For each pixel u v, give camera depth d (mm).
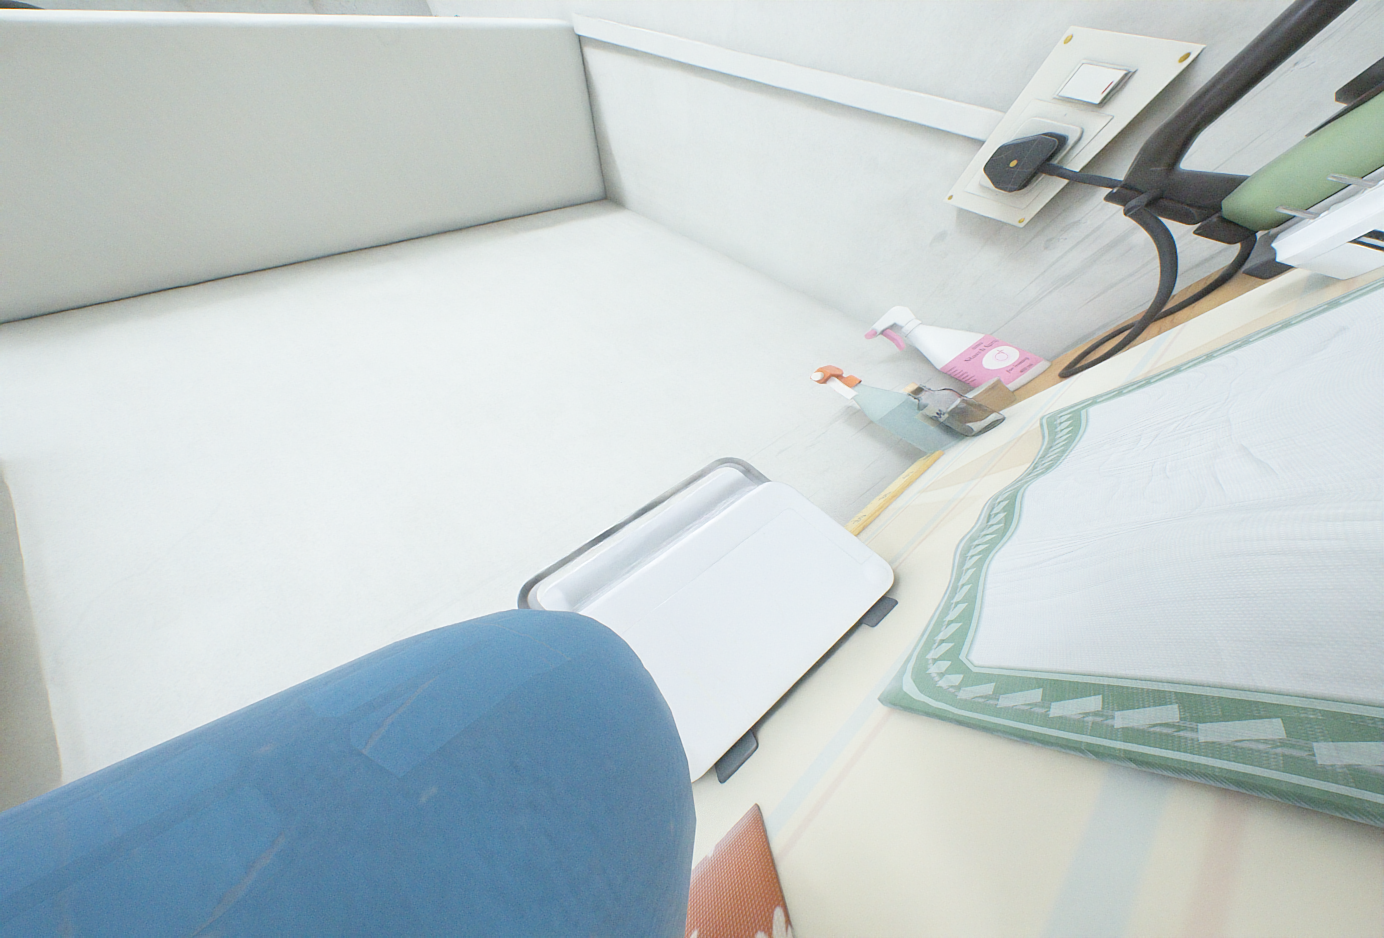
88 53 377
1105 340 354
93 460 381
